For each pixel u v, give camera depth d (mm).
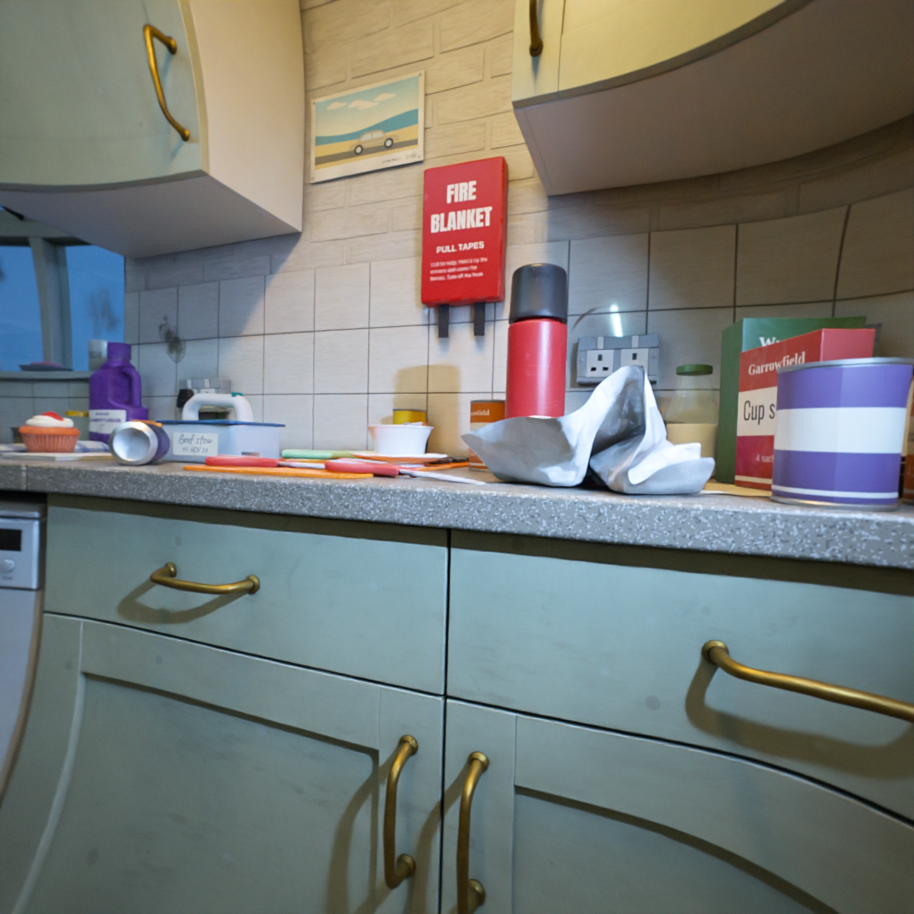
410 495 473
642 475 458
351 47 1170
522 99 730
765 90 727
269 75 1103
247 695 576
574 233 1007
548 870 467
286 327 1248
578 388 1008
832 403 367
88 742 679
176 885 625
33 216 1225
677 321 942
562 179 949
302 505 516
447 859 494
